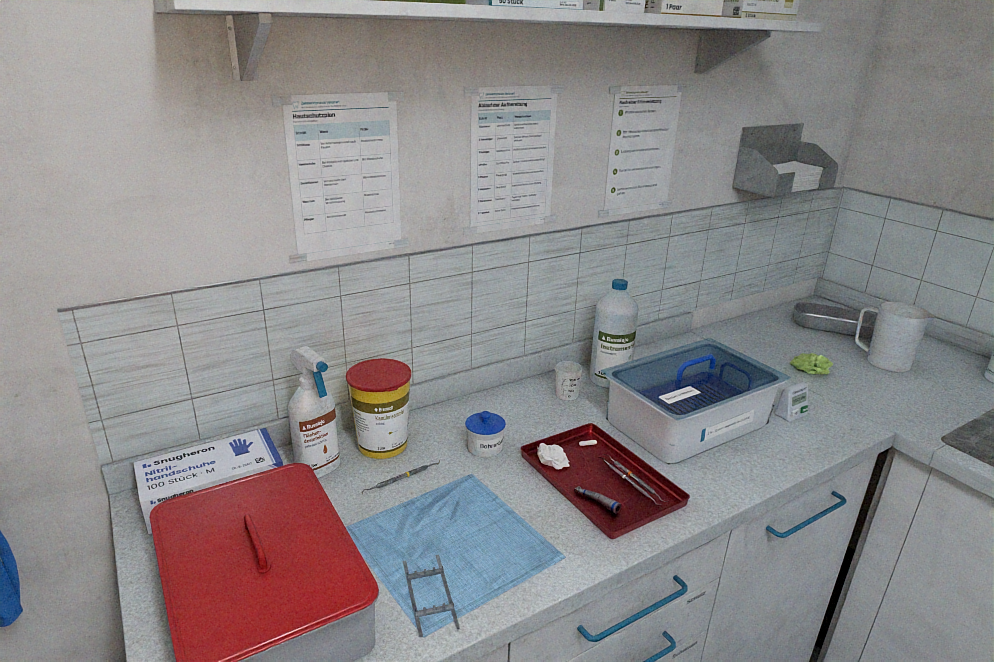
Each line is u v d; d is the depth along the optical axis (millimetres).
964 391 1590
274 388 1282
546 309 1579
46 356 1053
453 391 1506
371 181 1230
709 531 1140
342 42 1112
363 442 1285
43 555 1169
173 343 1149
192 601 833
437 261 1369
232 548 921
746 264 1926
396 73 1180
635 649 1202
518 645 1001
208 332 1174
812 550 1465
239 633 791
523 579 1014
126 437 1166
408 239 1315
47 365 1058
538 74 1332
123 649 1324
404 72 1187
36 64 909
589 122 1443
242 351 1220
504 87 1301
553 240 1511
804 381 1623
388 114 1199
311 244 1214
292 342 1266
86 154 980
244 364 1232
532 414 1459
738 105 1667
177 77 1005
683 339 1836
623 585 1095
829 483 1377
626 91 1462
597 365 1564
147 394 1158
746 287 1968
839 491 1421
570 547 1081
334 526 967
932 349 1807
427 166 1280
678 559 1160
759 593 1400
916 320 1608
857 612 1614
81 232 1014
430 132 1257
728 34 1458
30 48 899
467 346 1495
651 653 1242
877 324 1684
